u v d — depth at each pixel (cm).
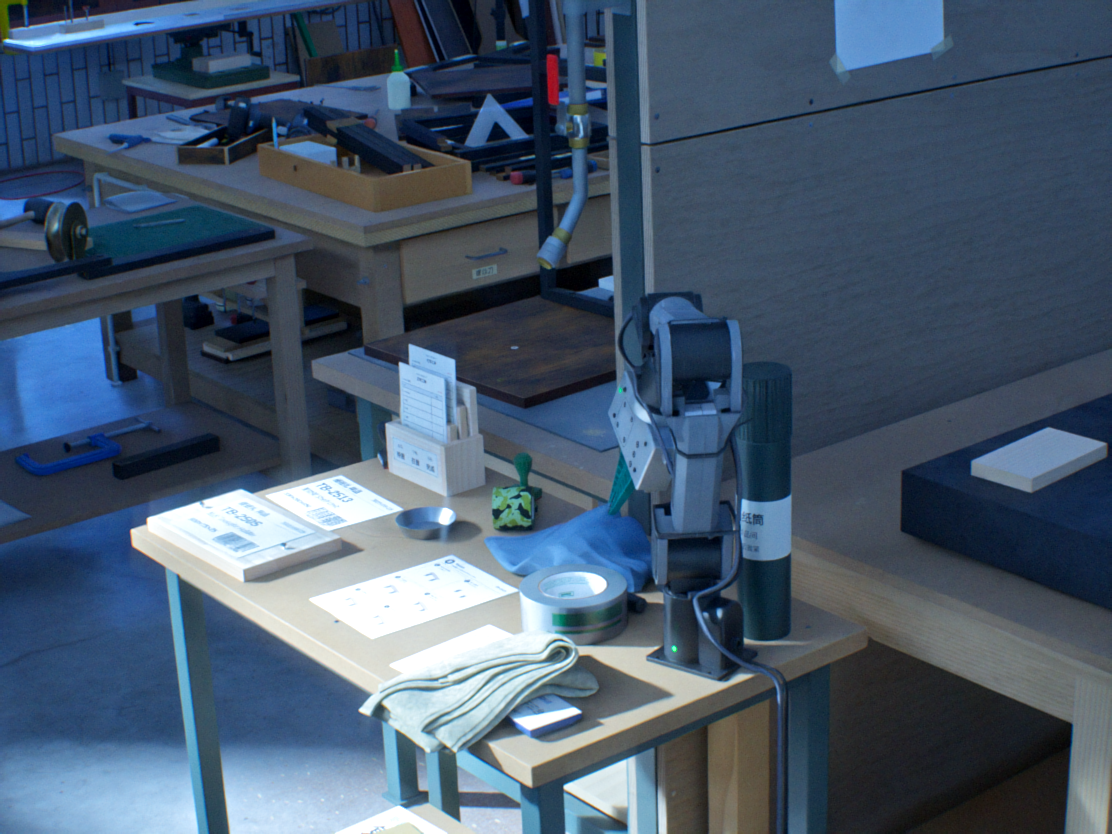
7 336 414.8
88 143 562.8
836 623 243.6
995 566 243.8
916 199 290.0
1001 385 311.5
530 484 316.3
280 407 463.3
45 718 398.5
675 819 289.0
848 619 259.7
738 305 273.1
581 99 252.8
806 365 283.8
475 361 329.7
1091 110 310.3
